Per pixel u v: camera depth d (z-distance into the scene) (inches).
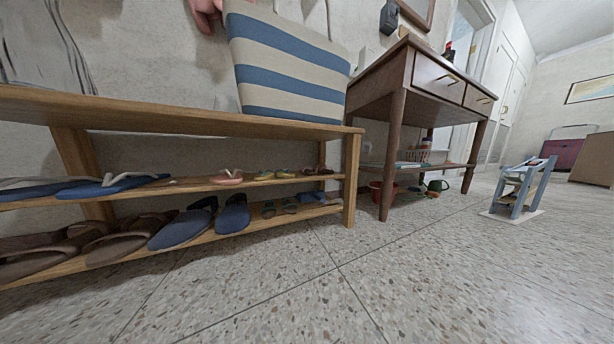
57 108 7.06
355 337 7.20
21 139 12.04
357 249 13.88
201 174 18.40
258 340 7.07
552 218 20.79
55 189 8.65
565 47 72.33
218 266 11.73
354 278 10.63
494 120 67.90
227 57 17.22
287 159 23.43
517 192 22.36
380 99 18.58
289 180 14.10
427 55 15.80
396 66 15.59
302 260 12.42
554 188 39.58
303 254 13.17
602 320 7.96
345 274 10.98
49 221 13.57
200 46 15.94
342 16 22.83
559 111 77.36
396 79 15.70
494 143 76.10
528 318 8.05
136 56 13.98
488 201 28.35
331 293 9.47
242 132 14.62
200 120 9.49
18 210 12.67
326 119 15.81
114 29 13.08
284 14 19.06
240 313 8.27
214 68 16.87
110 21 12.89
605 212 23.03
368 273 11.08
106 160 14.45
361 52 20.73
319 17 21.22
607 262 12.28
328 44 13.43
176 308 8.53
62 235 10.71
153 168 16.18
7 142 11.77
